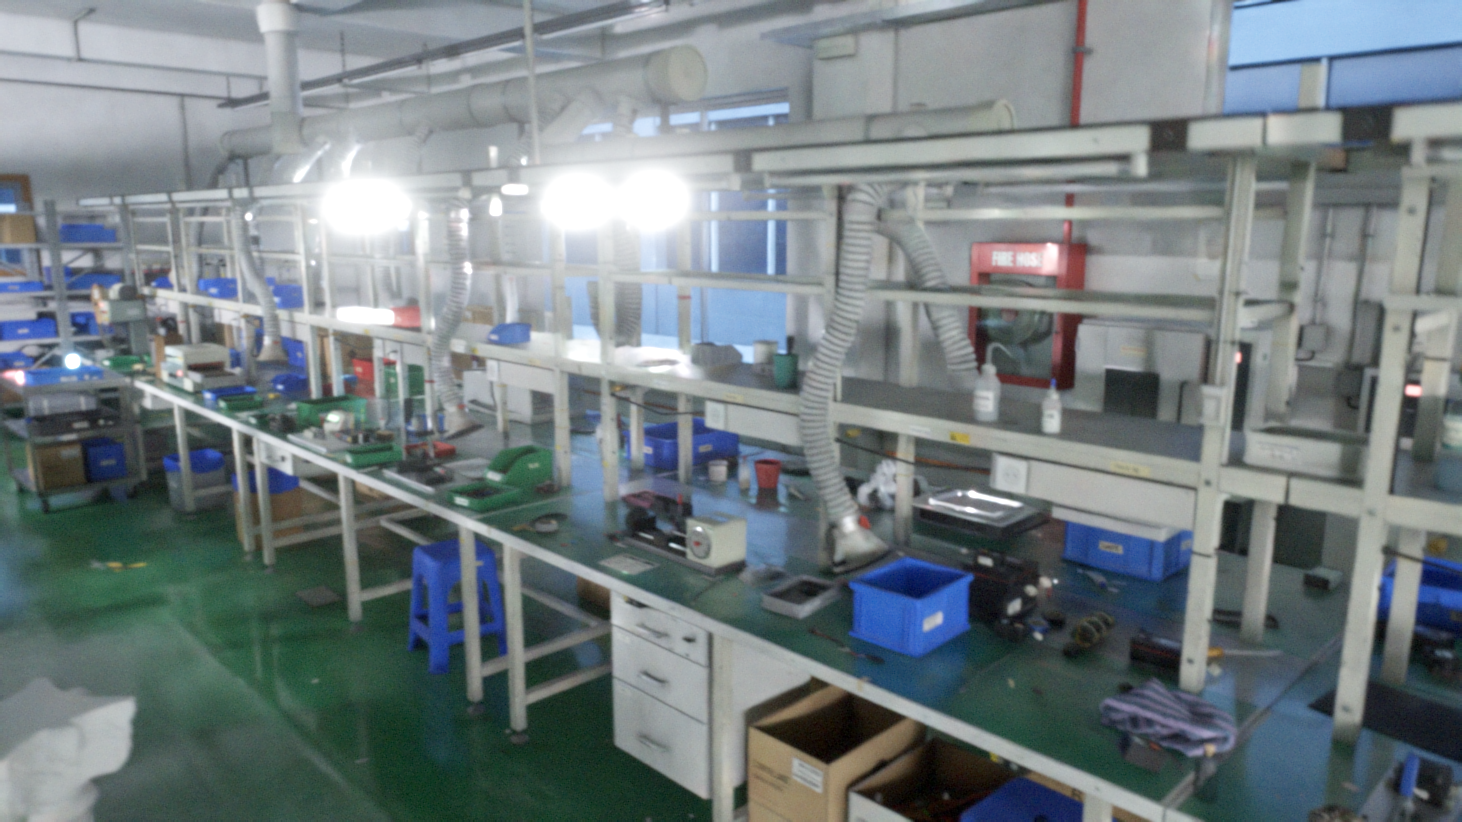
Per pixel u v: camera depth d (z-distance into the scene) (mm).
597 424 5027
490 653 4220
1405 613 2172
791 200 6949
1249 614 2411
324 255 5171
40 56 8139
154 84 10322
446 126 5091
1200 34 4886
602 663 3739
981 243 5674
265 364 7139
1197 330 4526
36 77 9620
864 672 2254
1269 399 2313
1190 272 5073
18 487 6655
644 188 2762
